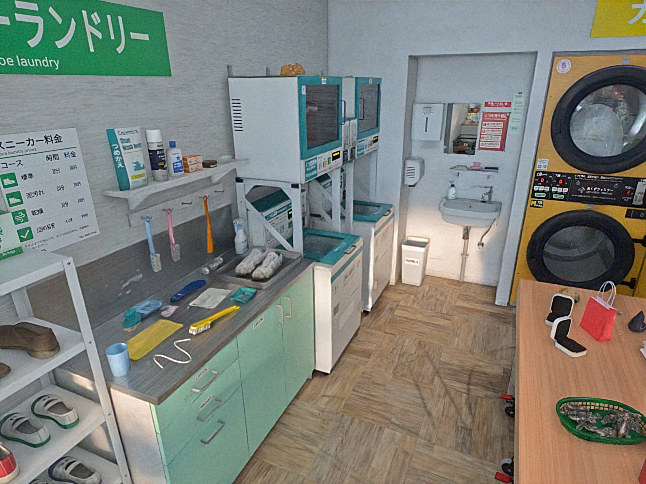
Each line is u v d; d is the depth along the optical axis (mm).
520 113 3255
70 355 1254
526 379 1490
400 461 2067
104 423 1510
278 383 2165
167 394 1355
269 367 2043
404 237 3967
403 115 3290
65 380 1517
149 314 1784
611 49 2623
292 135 2150
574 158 2866
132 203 1754
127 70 1661
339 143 2603
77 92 1494
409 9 3011
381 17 3106
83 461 1571
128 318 1670
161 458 1433
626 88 3242
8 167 1319
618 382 1472
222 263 2296
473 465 2043
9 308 1387
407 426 2277
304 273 2219
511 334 3099
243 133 2268
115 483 1493
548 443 1227
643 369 1538
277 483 1958
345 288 2633
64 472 1480
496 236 3664
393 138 3386
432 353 2888
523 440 1237
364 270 3224
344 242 2656
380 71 3244
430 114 3428
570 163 2894
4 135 1296
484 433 2229
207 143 2176
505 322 3253
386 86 3265
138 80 1725
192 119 2048
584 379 1488
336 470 2022
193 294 1961
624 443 1223
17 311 1399
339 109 2526
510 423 2293
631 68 2577
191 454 1556
